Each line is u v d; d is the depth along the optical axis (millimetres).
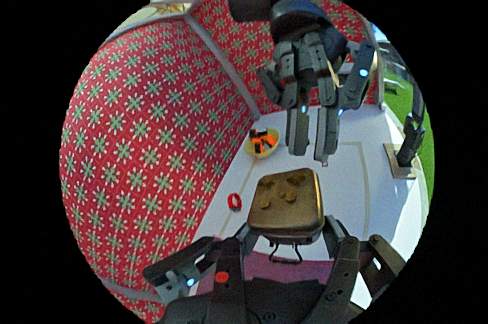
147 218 279
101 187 138
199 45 370
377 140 242
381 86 180
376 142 243
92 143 103
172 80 327
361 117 340
